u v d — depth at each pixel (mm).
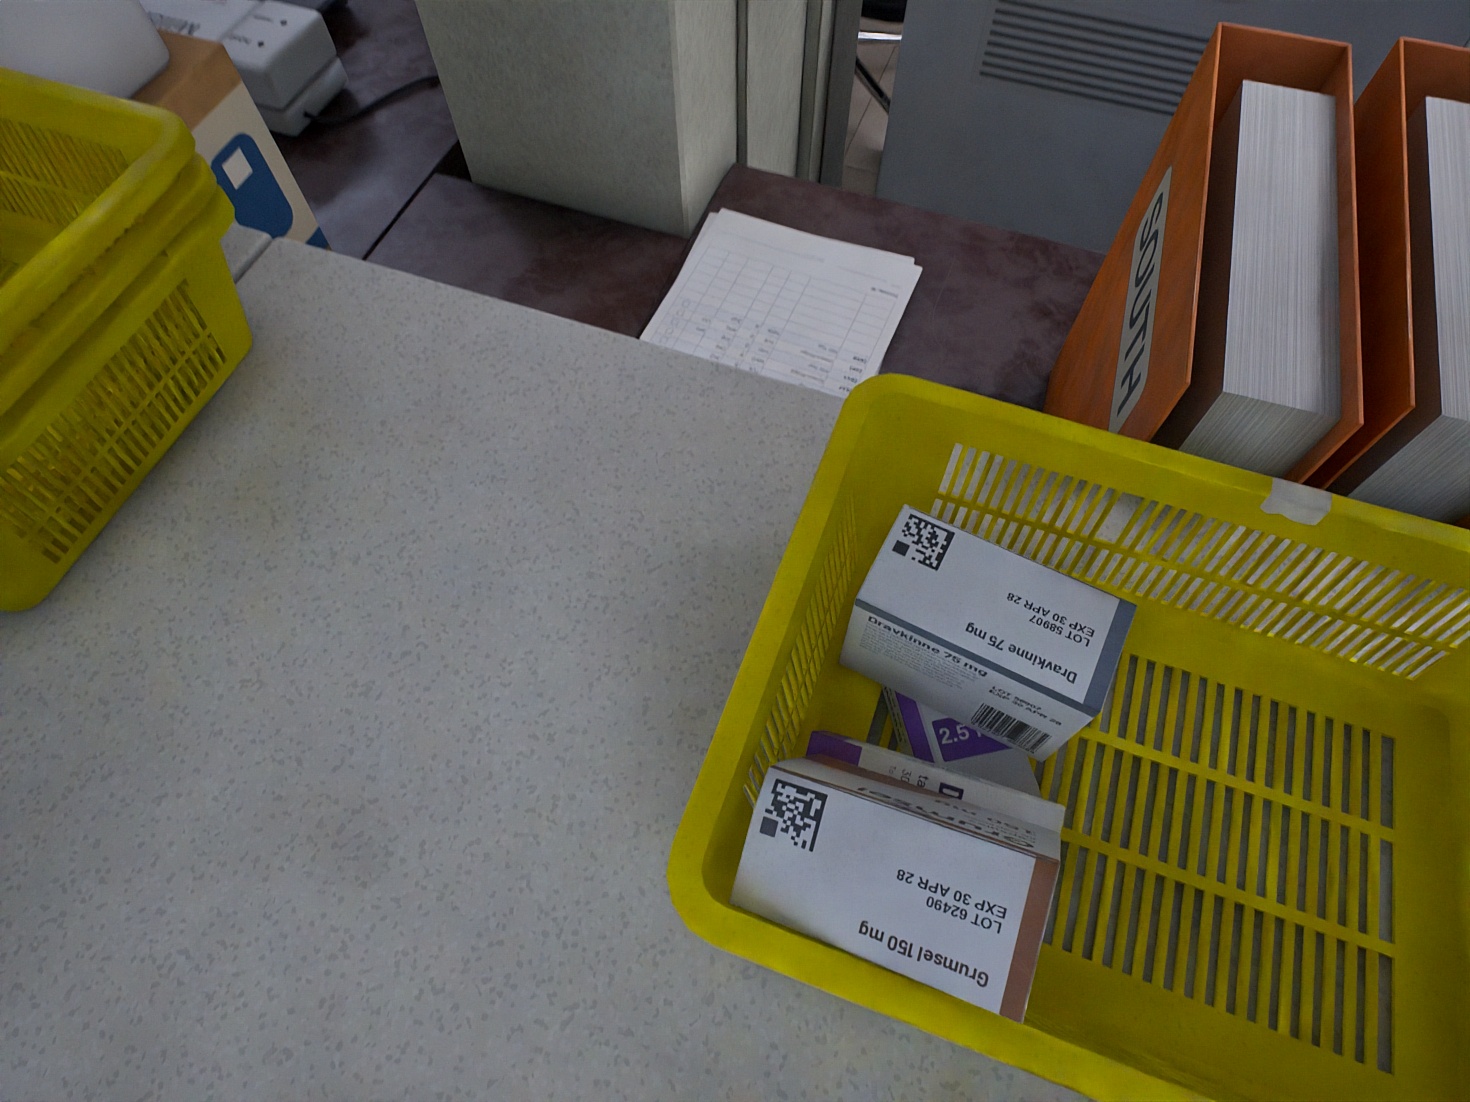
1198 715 382
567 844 356
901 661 335
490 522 429
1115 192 1202
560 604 407
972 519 429
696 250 844
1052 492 369
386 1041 322
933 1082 316
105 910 344
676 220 868
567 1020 325
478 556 420
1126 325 534
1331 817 357
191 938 339
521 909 344
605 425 457
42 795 365
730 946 256
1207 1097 240
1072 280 849
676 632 401
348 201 904
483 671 392
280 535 425
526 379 472
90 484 410
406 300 500
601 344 484
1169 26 1008
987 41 1093
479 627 402
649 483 440
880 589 313
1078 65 1079
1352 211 437
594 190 873
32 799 364
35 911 344
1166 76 1054
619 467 444
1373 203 475
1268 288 428
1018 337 814
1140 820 356
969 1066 318
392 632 401
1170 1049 317
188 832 358
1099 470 351
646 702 385
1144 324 489
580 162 849
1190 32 1006
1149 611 400
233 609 406
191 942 338
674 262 861
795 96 1107
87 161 416
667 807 363
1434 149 478
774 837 271
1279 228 448
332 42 949
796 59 1060
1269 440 414
